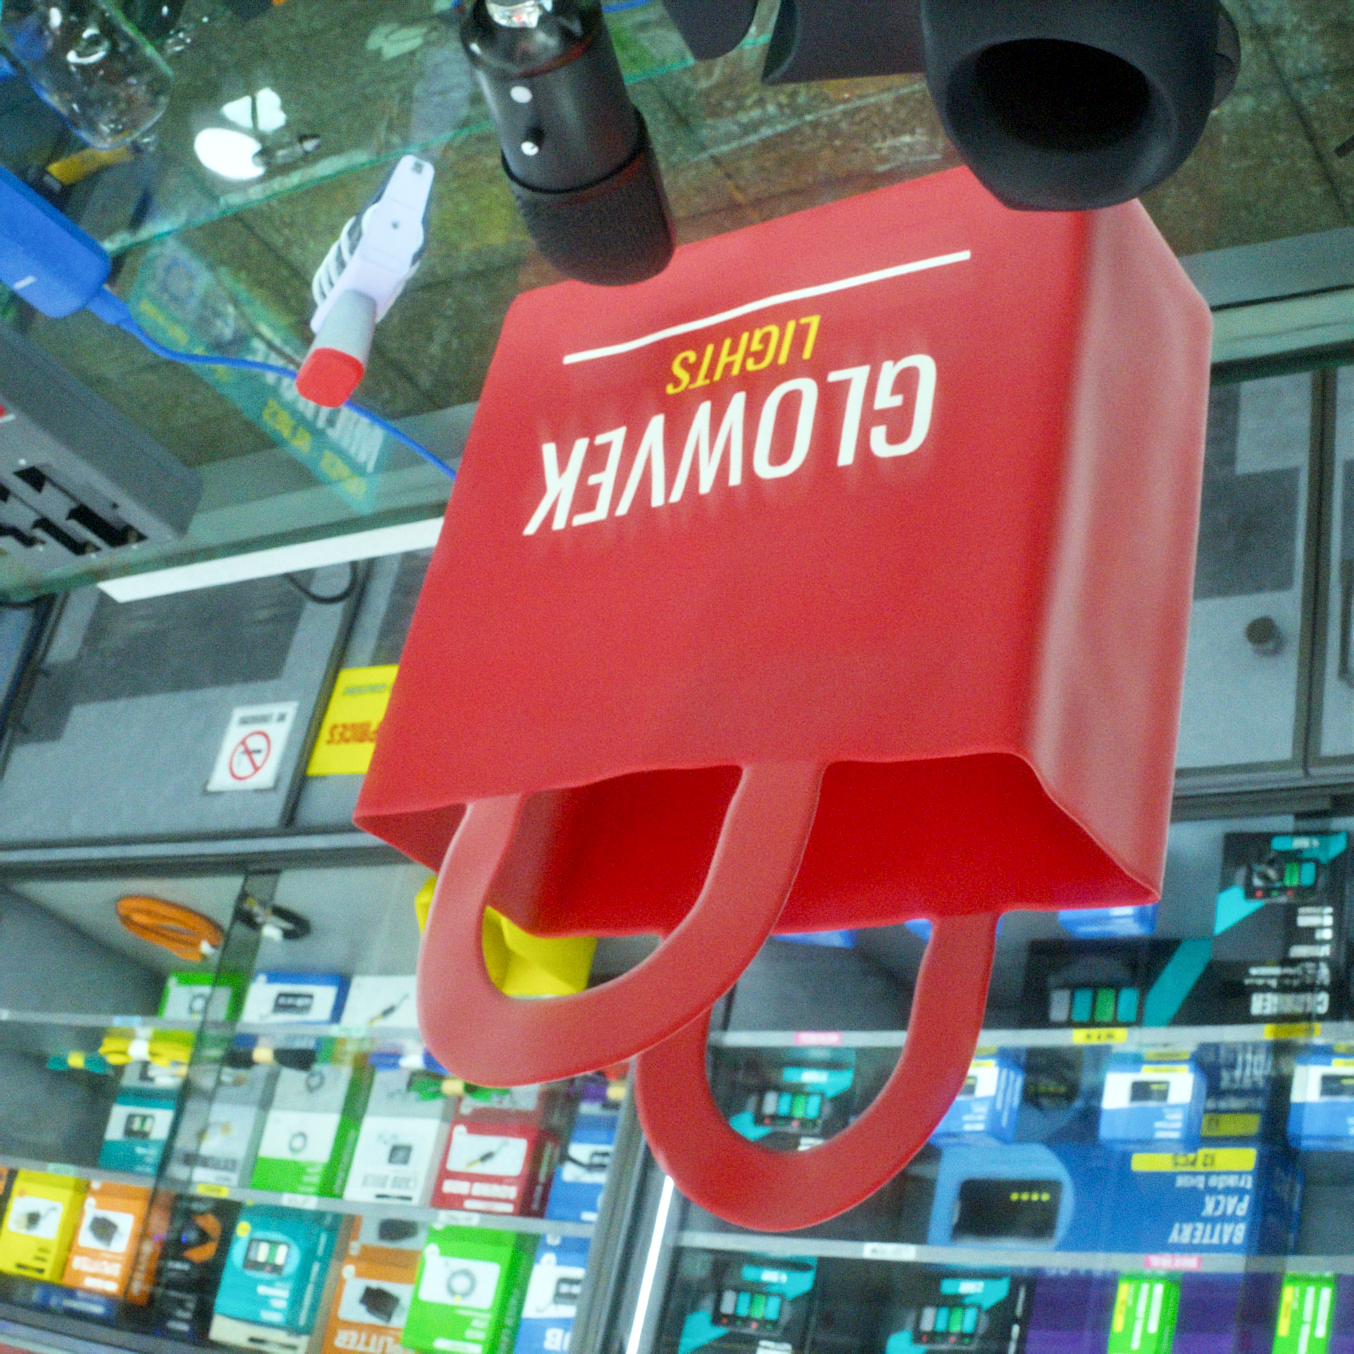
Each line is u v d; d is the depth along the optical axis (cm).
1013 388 57.3
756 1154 62.8
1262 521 186.3
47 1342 223.4
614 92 60.5
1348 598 172.5
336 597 111.4
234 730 261.1
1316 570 180.7
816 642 57.3
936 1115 58.7
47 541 94.7
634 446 66.1
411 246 67.9
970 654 53.7
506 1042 53.7
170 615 282.9
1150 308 62.6
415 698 66.5
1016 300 59.1
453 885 60.2
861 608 56.8
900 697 54.3
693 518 62.5
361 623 260.1
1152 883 57.1
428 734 65.4
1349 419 186.2
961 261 61.4
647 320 69.7
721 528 61.4
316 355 66.5
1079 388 56.9
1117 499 58.7
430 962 58.7
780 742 55.5
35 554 96.3
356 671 255.6
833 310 63.7
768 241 67.6
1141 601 59.2
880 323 62.0
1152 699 59.1
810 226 66.6
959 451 57.6
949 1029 60.0
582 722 61.2
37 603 111.4
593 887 71.8
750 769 55.4
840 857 66.5
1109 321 59.7
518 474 69.2
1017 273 59.7
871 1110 60.5
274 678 261.9
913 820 65.0
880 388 60.3
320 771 249.8
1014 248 60.3
